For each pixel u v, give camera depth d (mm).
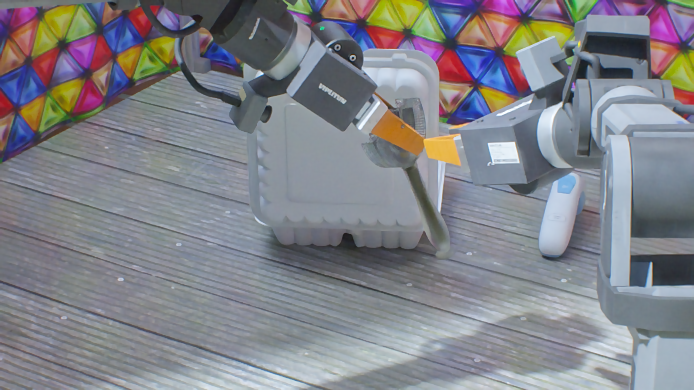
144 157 2084
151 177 2028
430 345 1651
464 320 1696
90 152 2101
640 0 1963
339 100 1397
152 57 2320
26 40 2072
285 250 1845
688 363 916
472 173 1348
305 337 1669
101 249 1854
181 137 2140
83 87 2189
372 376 1600
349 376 1600
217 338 1670
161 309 1727
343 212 1767
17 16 2045
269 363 1625
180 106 2237
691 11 1922
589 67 1246
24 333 1686
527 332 1672
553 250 1804
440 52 2133
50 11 2110
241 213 1932
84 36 2167
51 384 1595
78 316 1716
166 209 1945
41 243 1870
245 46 1378
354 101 1402
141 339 1671
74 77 2174
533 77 1305
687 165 913
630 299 907
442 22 2114
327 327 1687
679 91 1971
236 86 2301
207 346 1656
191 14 1335
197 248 1853
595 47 1246
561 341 1654
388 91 1695
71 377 1606
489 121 1333
